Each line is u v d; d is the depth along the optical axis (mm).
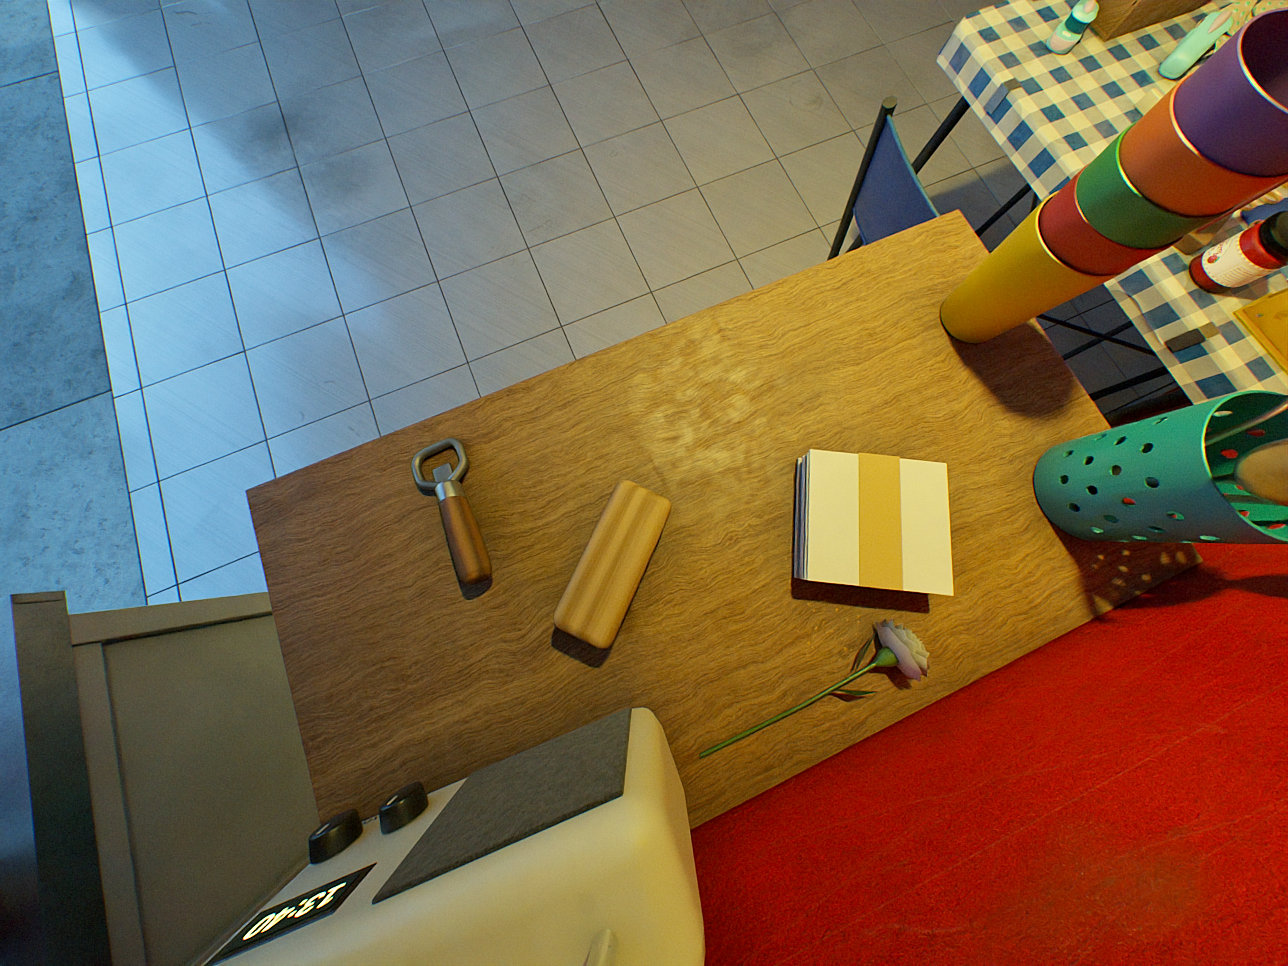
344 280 1380
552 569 353
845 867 233
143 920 371
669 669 337
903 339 403
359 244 1410
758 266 1406
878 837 242
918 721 322
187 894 405
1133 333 1364
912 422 385
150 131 1506
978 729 288
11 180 1453
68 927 323
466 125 1524
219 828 449
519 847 191
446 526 331
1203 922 153
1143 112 616
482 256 1405
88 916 335
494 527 360
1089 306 1384
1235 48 198
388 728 326
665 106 1551
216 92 1546
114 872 359
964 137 1532
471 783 276
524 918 173
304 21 1628
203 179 1465
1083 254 280
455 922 174
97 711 389
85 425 1264
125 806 389
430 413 1283
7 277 1371
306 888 225
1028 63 639
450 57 1593
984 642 344
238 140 1499
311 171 1473
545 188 1467
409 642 340
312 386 1298
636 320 1358
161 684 451
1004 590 353
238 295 1364
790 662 339
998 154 1517
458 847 204
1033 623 347
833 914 212
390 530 359
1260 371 530
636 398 387
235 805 471
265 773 514
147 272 1380
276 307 1356
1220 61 203
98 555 1181
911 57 1614
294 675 334
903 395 391
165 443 1254
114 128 1507
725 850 282
